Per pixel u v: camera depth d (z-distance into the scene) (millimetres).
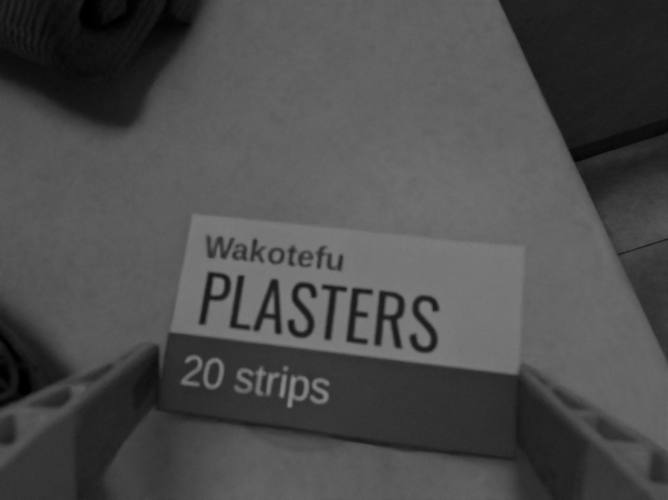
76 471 89
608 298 141
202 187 159
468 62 161
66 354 151
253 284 128
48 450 80
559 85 756
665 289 1095
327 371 121
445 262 125
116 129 166
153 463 141
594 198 1153
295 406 120
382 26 167
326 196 155
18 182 165
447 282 124
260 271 128
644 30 673
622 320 139
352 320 124
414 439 116
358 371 121
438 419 117
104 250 157
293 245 129
